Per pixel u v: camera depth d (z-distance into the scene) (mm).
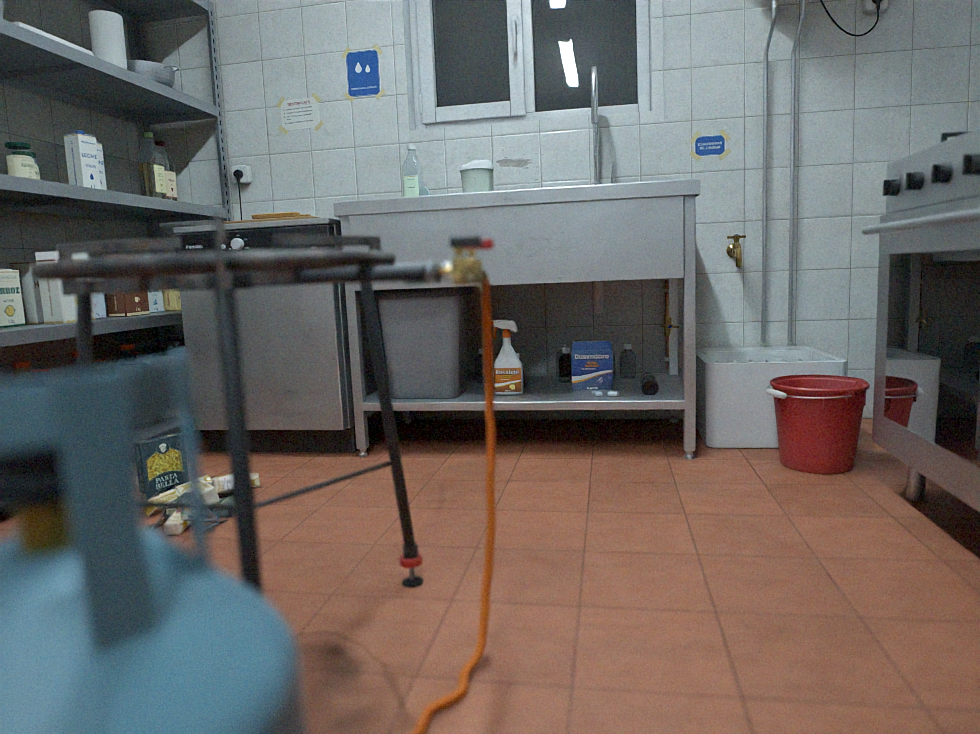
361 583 1379
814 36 2449
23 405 336
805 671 1013
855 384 2038
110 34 2344
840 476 1924
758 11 2471
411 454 2372
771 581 1309
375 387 2652
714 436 2273
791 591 1265
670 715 929
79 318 1072
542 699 977
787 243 2570
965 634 1088
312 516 1786
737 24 2490
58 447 402
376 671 1065
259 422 2384
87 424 357
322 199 2873
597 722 922
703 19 2508
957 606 1177
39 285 2072
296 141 2856
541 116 2741
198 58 2880
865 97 2449
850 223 2520
